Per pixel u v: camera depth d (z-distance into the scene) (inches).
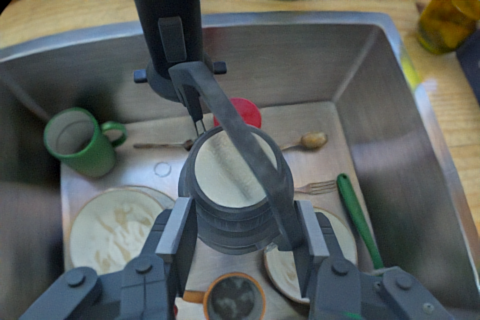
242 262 18.48
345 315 2.60
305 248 3.86
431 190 14.14
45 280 14.36
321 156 21.32
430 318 2.78
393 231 17.91
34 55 12.04
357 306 2.89
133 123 19.70
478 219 12.89
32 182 14.64
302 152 21.19
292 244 3.68
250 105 12.27
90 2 13.02
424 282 15.64
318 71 18.70
